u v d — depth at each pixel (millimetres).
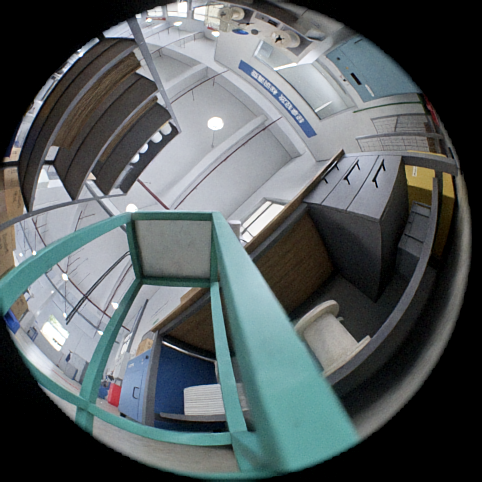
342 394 242
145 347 924
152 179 3772
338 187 465
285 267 744
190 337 828
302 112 1673
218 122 2286
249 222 3406
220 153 3524
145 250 503
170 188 3981
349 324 566
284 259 724
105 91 198
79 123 219
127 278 4662
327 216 512
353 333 502
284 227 611
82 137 411
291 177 3034
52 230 3064
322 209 511
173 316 737
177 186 3631
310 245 729
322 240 736
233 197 4412
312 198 570
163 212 443
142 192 3834
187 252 536
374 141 937
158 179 3813
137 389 447
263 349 55
